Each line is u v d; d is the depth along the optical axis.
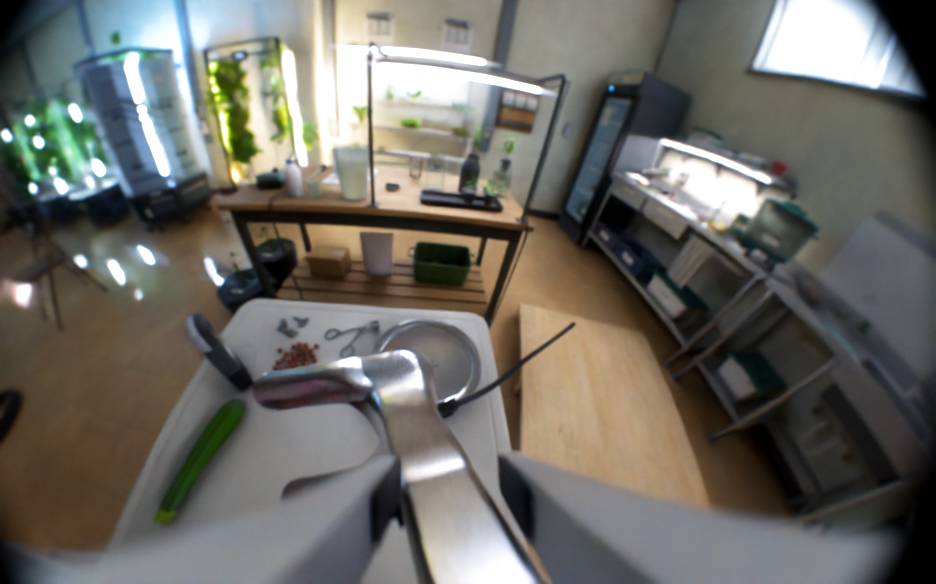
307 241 1.473
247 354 0.409
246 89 1.667
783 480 0.815
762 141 1.049
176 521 0.198
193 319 0.257
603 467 0.866
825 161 0.675
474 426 0.379
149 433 0.744
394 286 1.375
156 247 1.743
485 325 0.552
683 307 1.418
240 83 1.563
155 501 0.203
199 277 1.533
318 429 0.339
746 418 0.884
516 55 1.948
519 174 2.842
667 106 1.624
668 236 2.008
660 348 1.611
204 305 1.349
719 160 1.361
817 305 0.637
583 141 2.526
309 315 0.504
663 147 1.889
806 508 0.529
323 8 1.542
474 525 0.055
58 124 0.988
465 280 1.439
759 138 1.065
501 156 2.693
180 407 0.307
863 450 0.335
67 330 0.923
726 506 0.784
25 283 0.645
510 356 1.408
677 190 1.861
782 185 0.941
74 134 1.189
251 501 0.247
